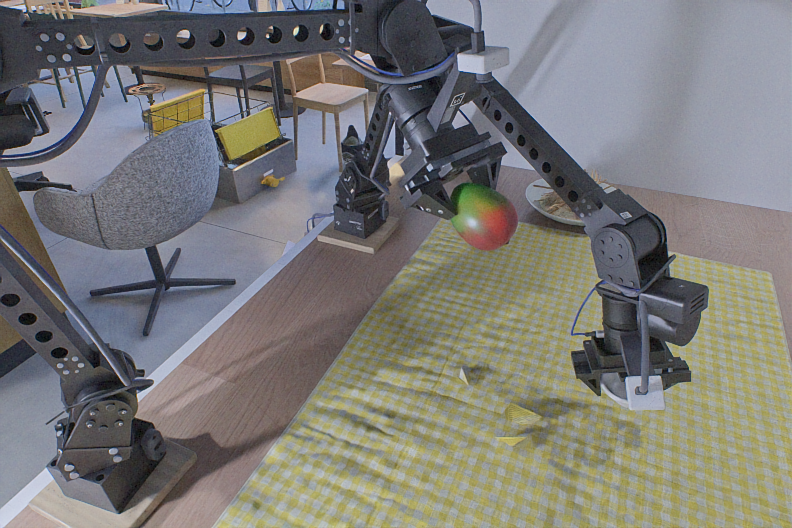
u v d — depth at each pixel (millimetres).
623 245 608
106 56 430
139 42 440
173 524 658
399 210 1336
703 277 1081
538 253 1162
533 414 769
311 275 1103
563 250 1171
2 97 2889
